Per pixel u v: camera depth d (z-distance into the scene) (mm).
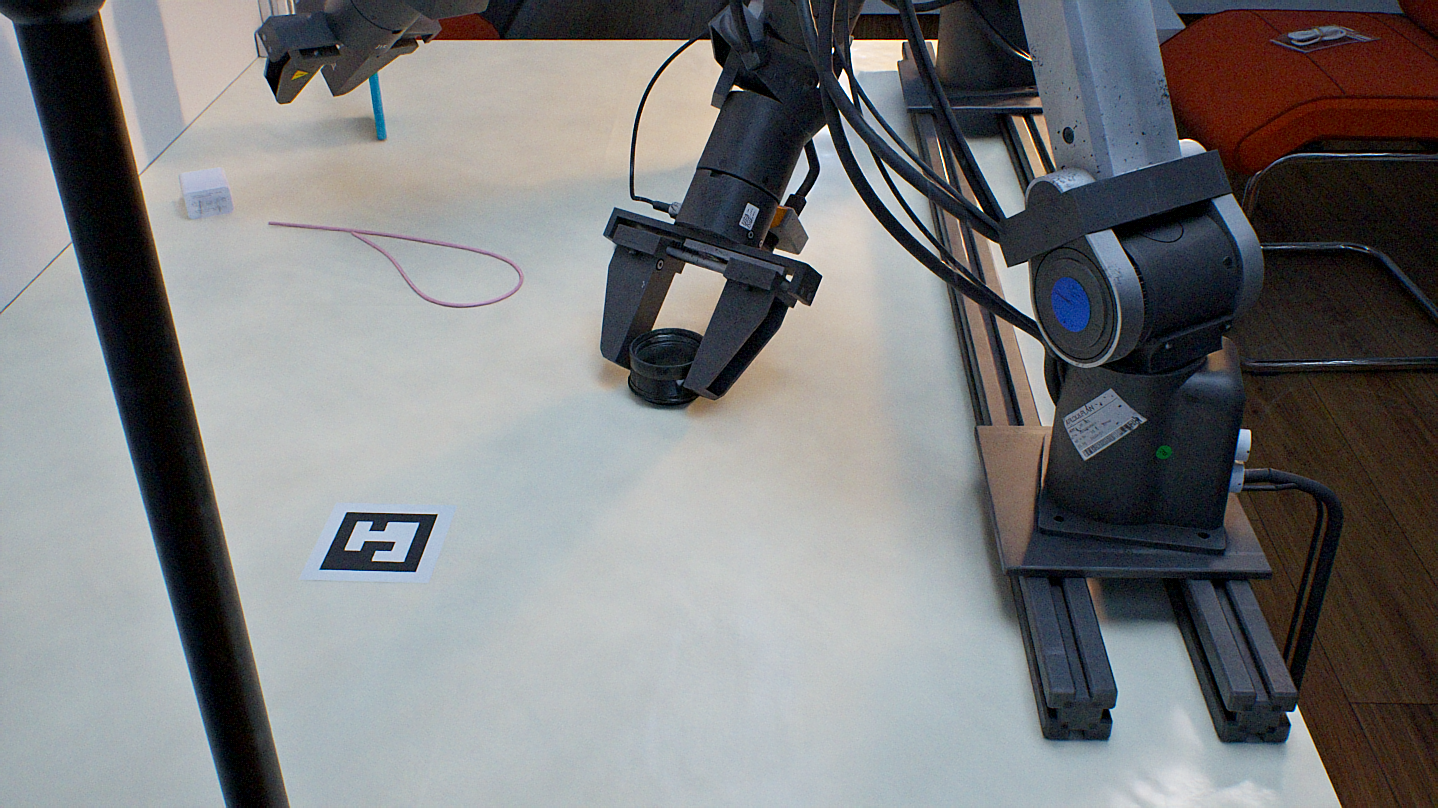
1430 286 2679
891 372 924
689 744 642
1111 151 649
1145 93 657
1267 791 614
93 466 841
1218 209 670
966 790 616
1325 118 2162
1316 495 732
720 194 875
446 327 984
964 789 617
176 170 1235
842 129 726
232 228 1129
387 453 849
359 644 703
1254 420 2285
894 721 653
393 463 840
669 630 709
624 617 718
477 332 977
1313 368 2395
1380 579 1936
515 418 881
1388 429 2257
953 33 1250
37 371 938
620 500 805
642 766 631
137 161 1222
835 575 745
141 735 651
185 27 1318
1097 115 647
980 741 641
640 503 802
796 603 725
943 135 1211
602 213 1146
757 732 648
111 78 323
